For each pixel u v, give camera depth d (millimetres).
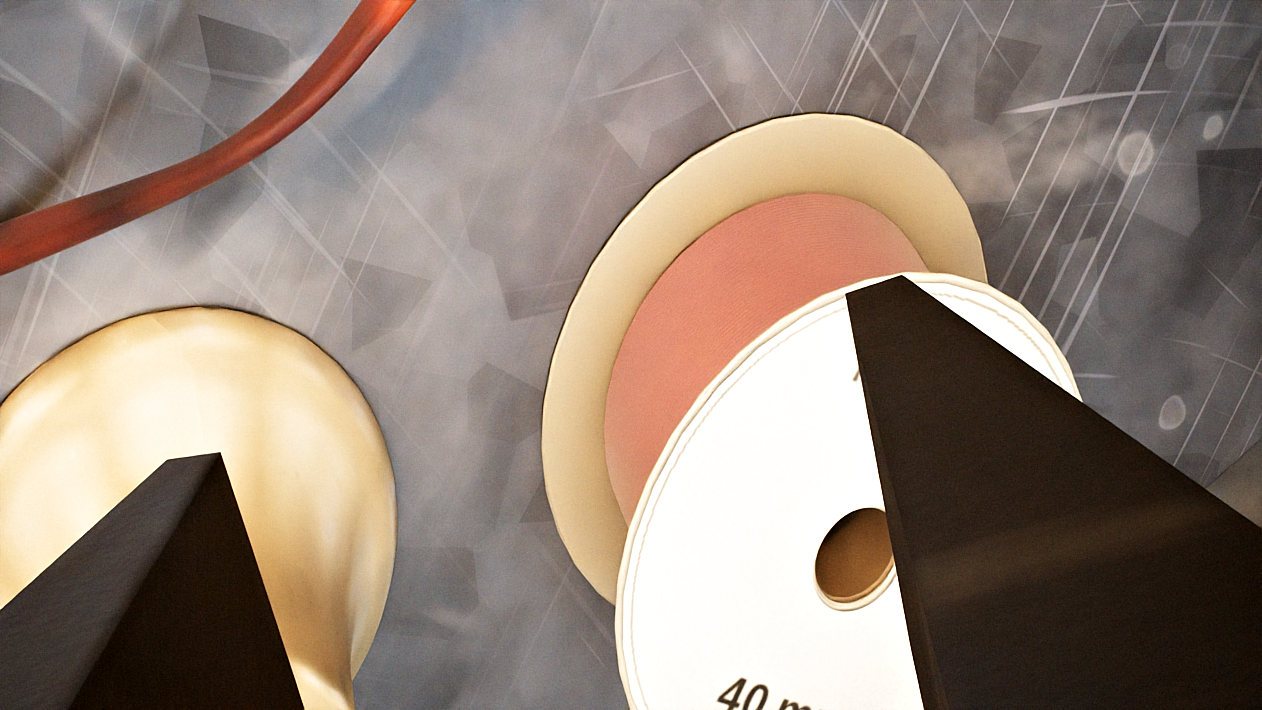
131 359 468
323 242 478
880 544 498
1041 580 56
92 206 442
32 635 67
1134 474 58
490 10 470
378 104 470
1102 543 56
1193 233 542
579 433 512
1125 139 527
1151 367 554
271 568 460
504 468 511
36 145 453
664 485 467
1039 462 60
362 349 490
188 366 470
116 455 464
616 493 514
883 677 503
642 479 493
